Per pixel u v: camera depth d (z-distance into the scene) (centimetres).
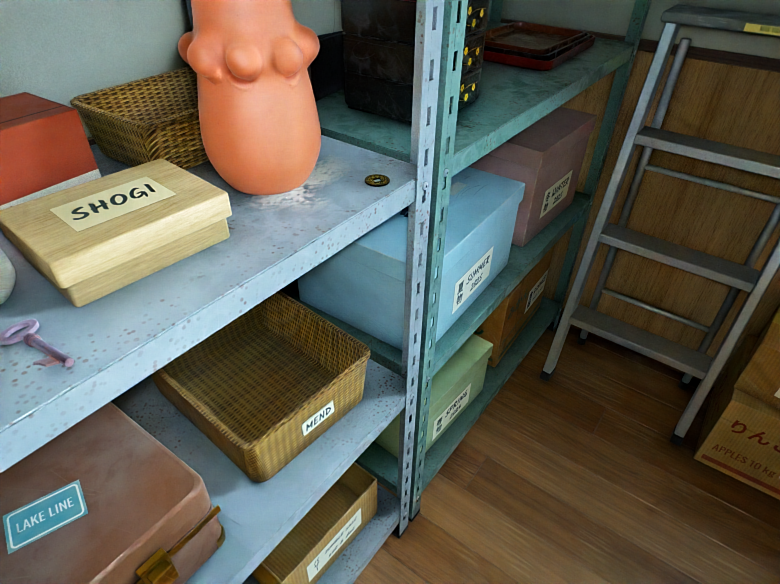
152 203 45.8
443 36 56.0
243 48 45.7
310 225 52.8
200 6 45.8
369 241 86.9
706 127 123.6
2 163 50.2
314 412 74.1
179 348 41.9
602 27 126.5
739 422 123.0
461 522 121.2
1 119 51.3
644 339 135.4
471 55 76.3
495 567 113.3
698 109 122.7
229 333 94.4
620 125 135.0
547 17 132.8
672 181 134.2
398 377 90.0
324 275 96.9
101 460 60.6
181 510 56.6
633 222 145.7
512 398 151.2
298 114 52.0
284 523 69.1
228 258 47.8
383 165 64.6
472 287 102.7
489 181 105.8
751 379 120.2
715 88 118.6
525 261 119.2
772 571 113.7
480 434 141.0
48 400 34.3
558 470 132.6
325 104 82.4
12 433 33.1
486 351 127.7
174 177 49.9
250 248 49.2
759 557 116.1
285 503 71.2
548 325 166.2
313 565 95.8
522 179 114.7
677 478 131.6
